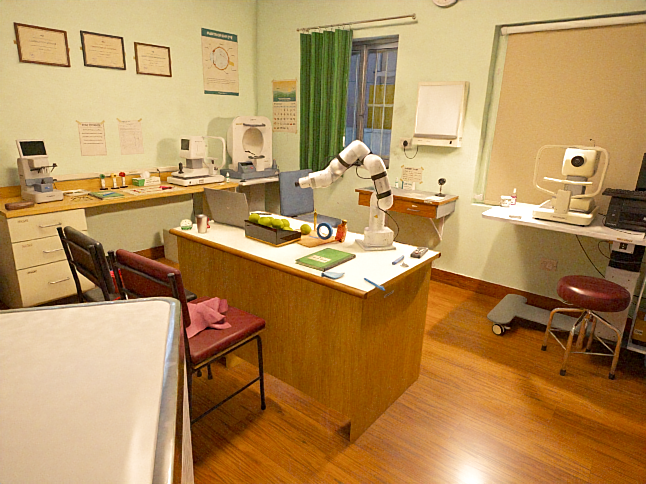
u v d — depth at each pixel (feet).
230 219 8.268
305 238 7.631
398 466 5.826
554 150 10.117
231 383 7.489
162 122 12.875
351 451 6.060
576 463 5.980
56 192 9.787
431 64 11.312
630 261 8.228
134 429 1.837
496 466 5.882
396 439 6.314
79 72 10.829
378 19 11.664
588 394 7.516
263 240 7.284
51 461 1.657
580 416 6.944
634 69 8.886
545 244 10.465
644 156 8.530
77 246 6.234
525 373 8.081
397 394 7.176
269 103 15.268
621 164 9.358
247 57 14.859
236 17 14.169
